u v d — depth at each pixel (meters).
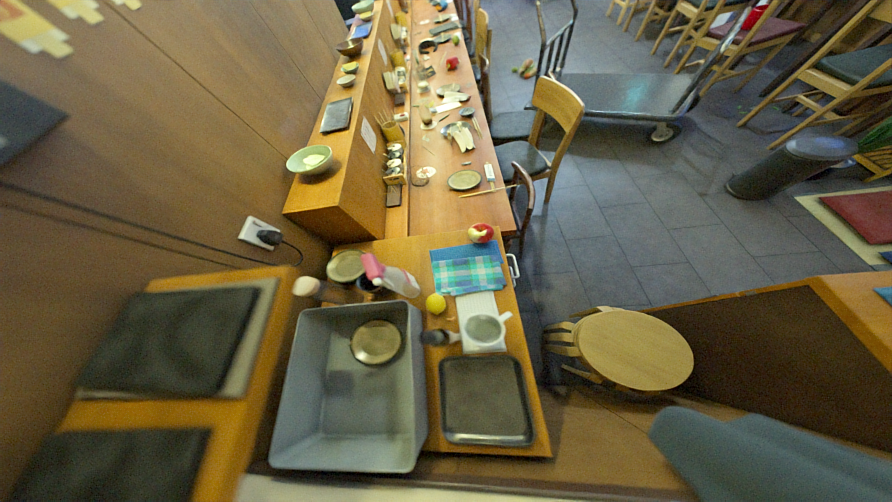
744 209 1.411
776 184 1.289
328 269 0.742
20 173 0.289
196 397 0.258
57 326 0.296
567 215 1.643
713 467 0.320
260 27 0.710
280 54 0.776
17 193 0.285
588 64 2.482
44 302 0.290
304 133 0.830
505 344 0.570
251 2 0.692
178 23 0.490
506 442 0.471
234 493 0.228
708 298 0.775
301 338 0.573
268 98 0.695
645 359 0.751
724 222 1.398
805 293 0.536
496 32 3.335
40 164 0.303
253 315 0.297
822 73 1.303
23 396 0.268
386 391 0.572
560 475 0.422
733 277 1.249
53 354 0.290
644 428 0.615
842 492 0.220
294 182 0.733
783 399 0.612
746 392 0.703
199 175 0.482
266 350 0.283
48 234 0.301
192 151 0.477
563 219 1.634
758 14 1.470
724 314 0.729
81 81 0.349
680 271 1.317
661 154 1.730
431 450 0.499
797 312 0.555
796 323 0.561
